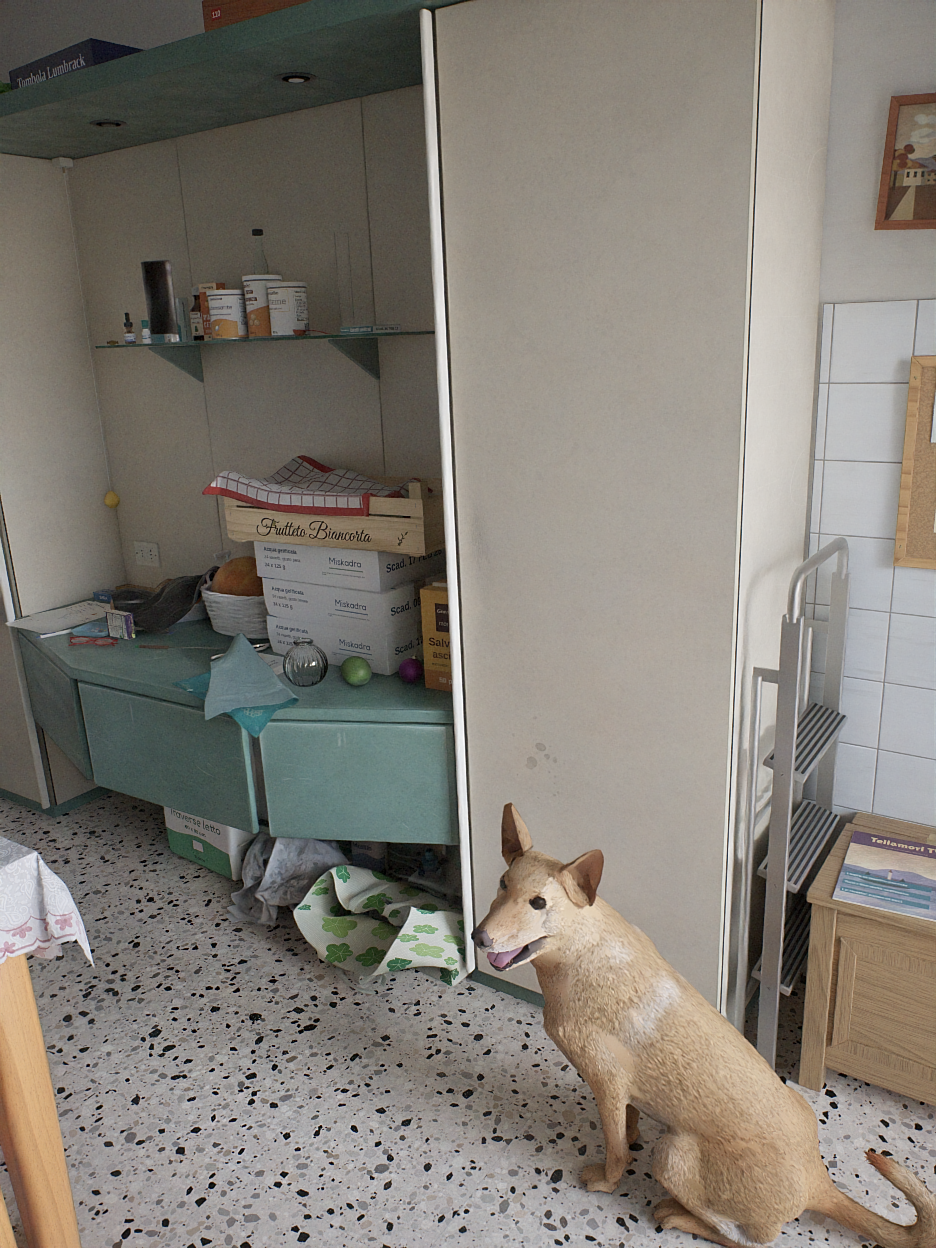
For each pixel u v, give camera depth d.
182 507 3.018
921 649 1.925
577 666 1.881
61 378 2.981
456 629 2.005
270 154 2.469
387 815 2.185
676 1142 1.570
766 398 1.668
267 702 2.169
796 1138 1.544
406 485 2.390
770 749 1.989
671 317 1.597
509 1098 1.928
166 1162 1.805
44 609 3.036
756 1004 2.167
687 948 1.915
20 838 3.040
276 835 2.244
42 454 2.962
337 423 2.583
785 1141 1.535
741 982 1.918
